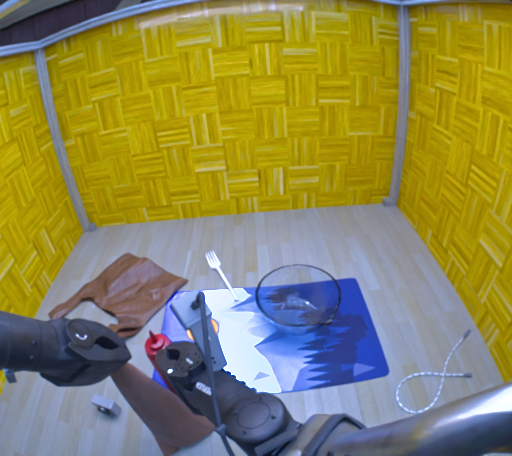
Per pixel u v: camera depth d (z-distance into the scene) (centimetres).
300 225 109.5
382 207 115.3
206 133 100.9
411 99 88.7
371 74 88.8
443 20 56.3
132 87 89.8
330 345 67.2
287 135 102.0
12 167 72.5
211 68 88.1
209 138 101.9
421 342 63.4
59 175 100.8
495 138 51.3
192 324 33.7
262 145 104.0
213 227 113.0
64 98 88.9
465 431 8.6
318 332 70.8
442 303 72.0
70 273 96.4
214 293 85.0
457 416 9.5
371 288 81.0
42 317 78.7
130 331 74.3
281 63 87.7
